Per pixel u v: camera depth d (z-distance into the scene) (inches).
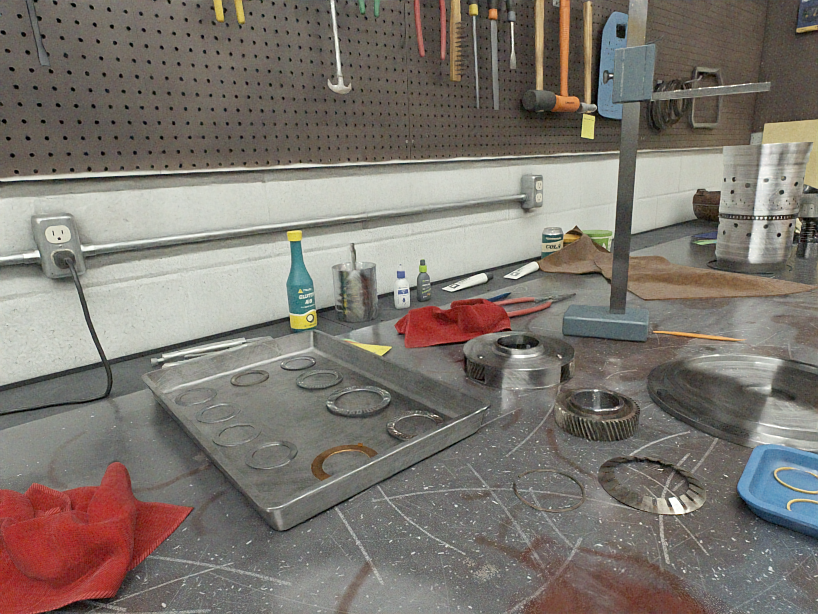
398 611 15.76
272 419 27.96
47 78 32.37
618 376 31.64
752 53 102.05
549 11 61.39
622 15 69.75
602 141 73.61
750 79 103.74
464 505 20.47
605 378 31.44
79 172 34.33
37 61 31.91
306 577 17.24
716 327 39.48
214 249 41.78
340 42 44.76
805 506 19.25
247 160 41.40
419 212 54.11
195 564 18.05
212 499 21.61
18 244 33.58
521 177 64.81
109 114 34.83
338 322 45.81
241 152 40.98
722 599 15.63
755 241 55.47
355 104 46.81
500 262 65.18
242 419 28.12
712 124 94.00
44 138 32.82
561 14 60.97
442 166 55.98
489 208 62.04
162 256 39.34
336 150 46.41
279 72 42.60
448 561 17.64
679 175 93.07
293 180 45.12
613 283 38.29
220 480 22.91
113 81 34.64
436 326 40.72
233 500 21.47
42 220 32.68
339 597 16.38
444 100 53.45
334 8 42.02
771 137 106.00
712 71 90.10
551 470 22.35
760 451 21.61
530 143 63.60
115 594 16.63
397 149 50.73
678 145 88.85
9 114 31.51
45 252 33.09
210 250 41.59
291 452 24.47
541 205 65.51
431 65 51.55
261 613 15.92
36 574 16.51
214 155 39.69
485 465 23.08
